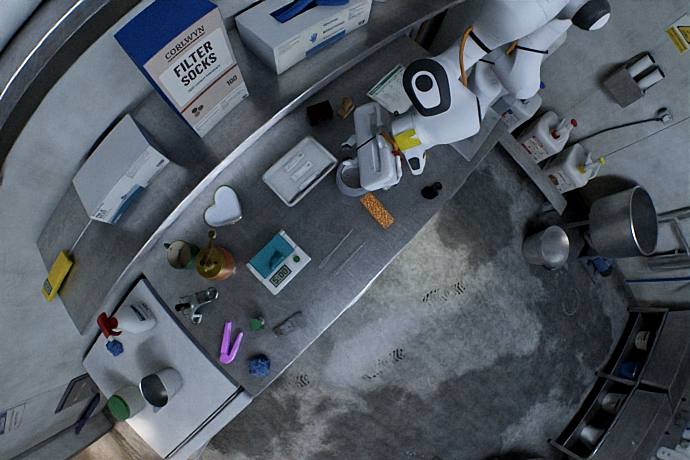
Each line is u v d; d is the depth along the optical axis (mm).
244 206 856
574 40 1152
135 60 226
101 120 349
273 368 800
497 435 1727
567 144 1796
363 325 1731
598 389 1896
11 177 214
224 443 1488
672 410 1058
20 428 373
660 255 1481
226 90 375
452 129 503
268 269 781
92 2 86
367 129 616
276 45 375
